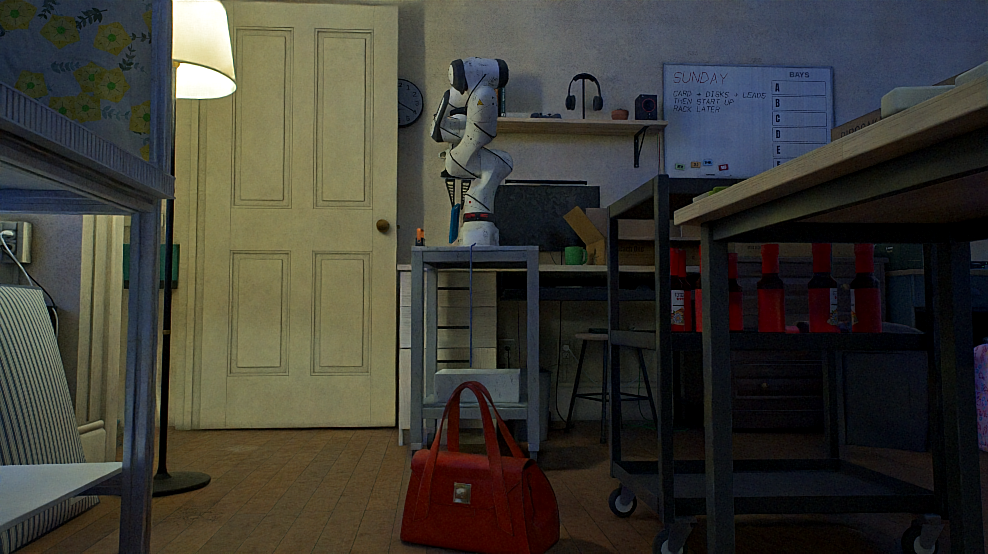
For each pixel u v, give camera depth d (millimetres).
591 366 3641
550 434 3163
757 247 3259
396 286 3388
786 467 1912
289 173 3393
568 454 2702
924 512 1545
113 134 1478
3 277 2179
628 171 3719
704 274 1400
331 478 2306
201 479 2227
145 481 1398
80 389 2201
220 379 3306
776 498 1514
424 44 3666
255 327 3334
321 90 3424
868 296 1592
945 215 1329
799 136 3800
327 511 1915
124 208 1365
